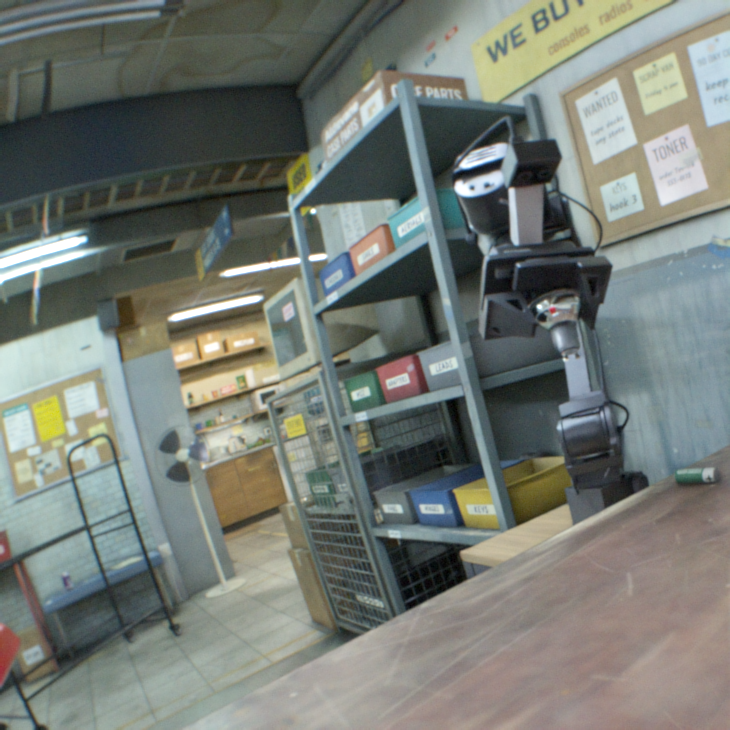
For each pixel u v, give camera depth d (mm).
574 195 1600
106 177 1750
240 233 3572
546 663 342
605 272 543
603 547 518
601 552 507
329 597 2575
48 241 2311
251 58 1928
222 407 6977
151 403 3766
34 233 2352
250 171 2793
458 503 1698
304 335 2031
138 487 3671
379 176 1742
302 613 3042
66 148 1580
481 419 1454
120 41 1341
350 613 2658
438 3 1632
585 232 1623
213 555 3872
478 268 1919
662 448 1712
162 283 3700
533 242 544
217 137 2089
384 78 1384
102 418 3435
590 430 918
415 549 2698
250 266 4257
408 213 1437
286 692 369
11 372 2880
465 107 1406
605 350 1725
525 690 317
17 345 2893
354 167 1593
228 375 7010
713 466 709
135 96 1754
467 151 514
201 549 4092
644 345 1632
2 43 851
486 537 1587
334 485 2276
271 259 4332
